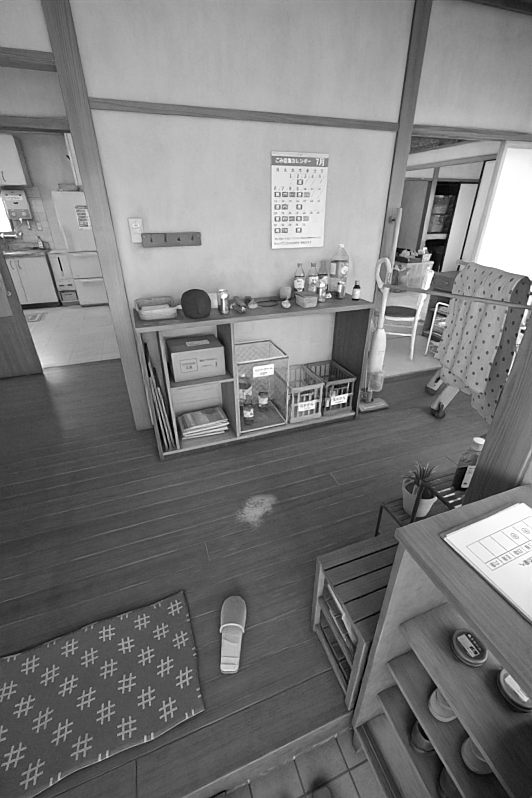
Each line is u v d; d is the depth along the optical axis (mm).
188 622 1397
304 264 2498
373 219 2525
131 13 1646
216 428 2461
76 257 5500
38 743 1087
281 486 2091
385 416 2783
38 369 3507
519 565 638
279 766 1179
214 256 2263
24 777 1019
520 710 720
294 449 2410
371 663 947
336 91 2081
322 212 2369
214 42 1794
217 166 2044
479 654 796
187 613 1428
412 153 4657
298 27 1884
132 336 2295
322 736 1163
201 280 2302
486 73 2336
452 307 1153
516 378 824
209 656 1301
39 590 1529
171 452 2298
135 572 1602
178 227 2116
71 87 1676
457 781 769
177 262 2202
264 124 2030
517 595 589
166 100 1831
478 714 722
